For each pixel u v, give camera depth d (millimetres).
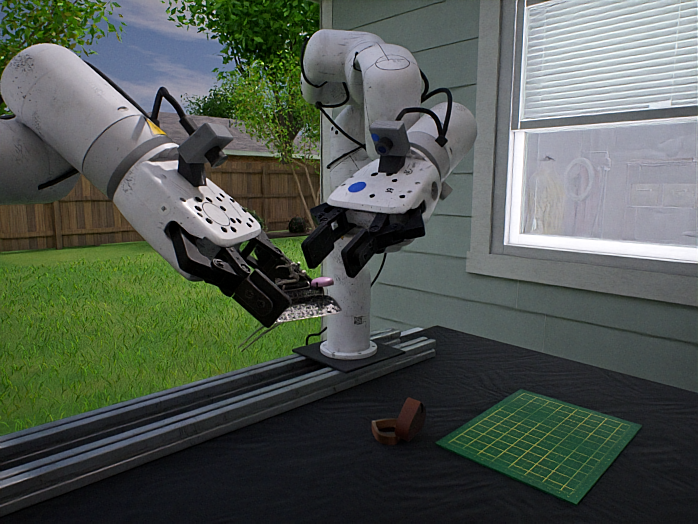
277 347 3945
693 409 928
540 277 1888
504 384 1039
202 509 637
